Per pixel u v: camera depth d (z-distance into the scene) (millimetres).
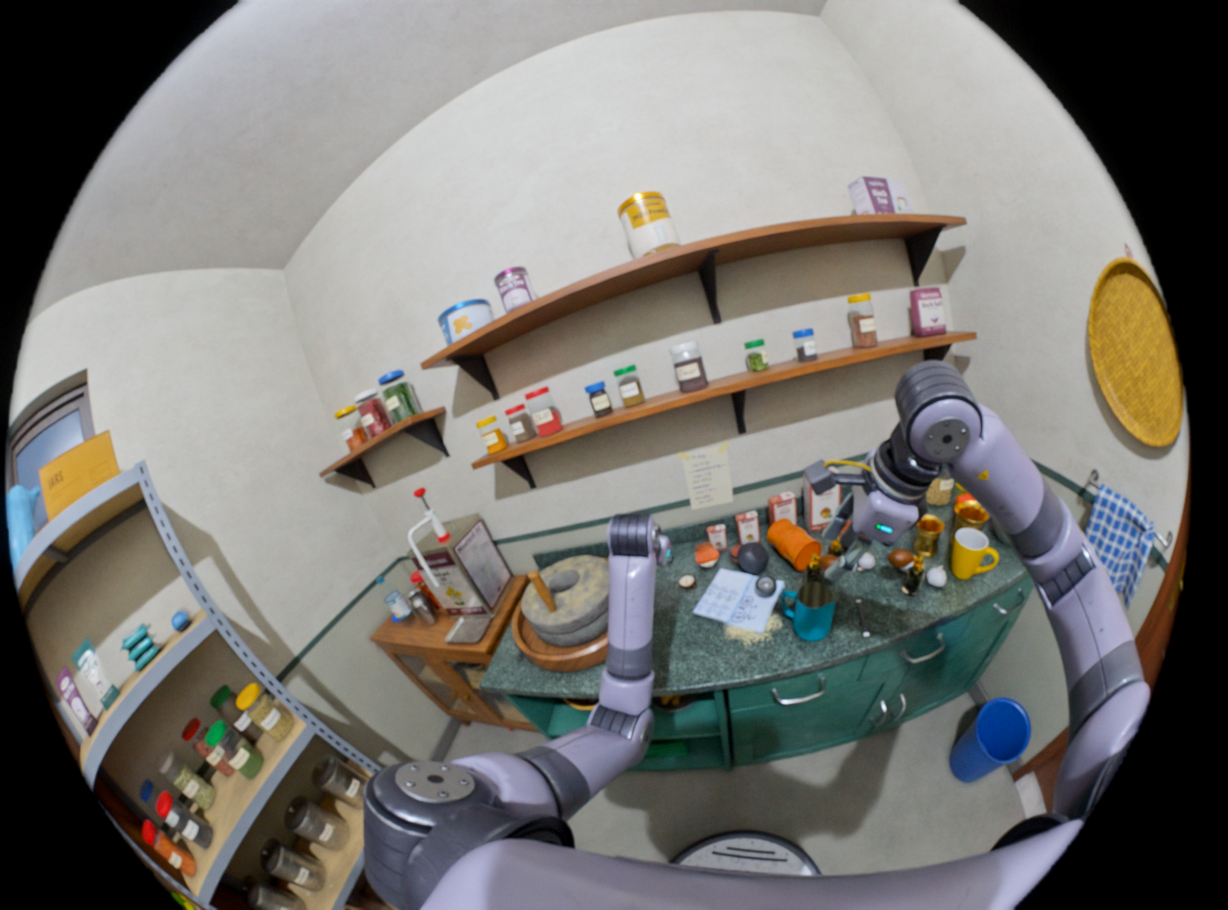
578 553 1164
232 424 698
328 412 1147
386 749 939
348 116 386
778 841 436
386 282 863
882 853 286
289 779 481
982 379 507
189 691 308
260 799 244
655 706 848
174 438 455
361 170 654
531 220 730
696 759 894
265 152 290
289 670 712
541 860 62
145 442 336
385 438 909
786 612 598
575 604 743
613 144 595
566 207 701
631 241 615
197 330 508
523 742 1239
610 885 50
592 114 553
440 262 815
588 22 330
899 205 400
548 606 730
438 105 535
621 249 735
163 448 410
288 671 706
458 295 856
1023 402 359
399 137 599
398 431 900
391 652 1121
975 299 427
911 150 338
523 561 1254
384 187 702
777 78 375
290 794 445
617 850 673
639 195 535
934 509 642
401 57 272
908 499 191
